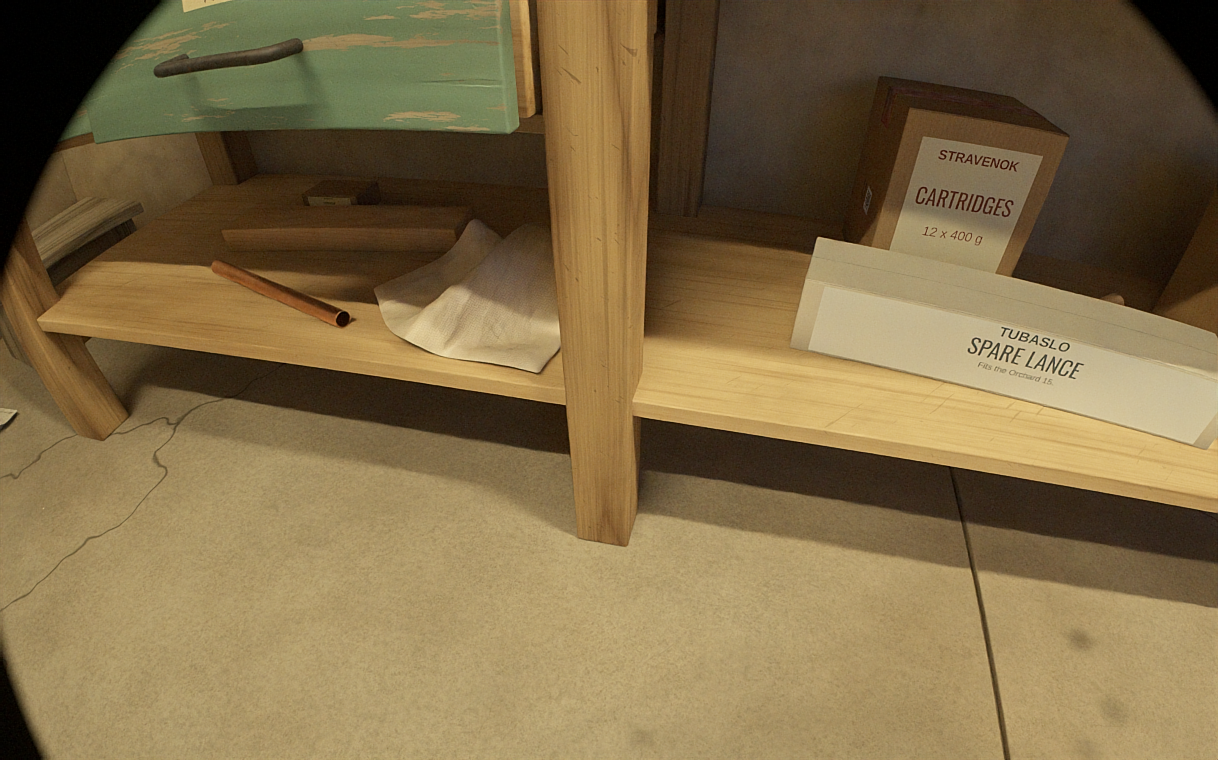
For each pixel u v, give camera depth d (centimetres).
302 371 102.3
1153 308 80.4
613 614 70.0
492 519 79.7
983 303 60.4
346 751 57.2
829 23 79.2
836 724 61.3
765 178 97.4
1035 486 87.6
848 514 82.4
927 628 69.8
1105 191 85.7
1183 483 54.7
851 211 87.6
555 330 69.0
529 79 39.3
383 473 85.2
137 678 60.5
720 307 74.8
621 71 38.2
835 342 66.1
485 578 73.0
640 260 52.1
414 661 64.8
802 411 60.4
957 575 75.4
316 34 34.3
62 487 80.4
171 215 96.1
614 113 40.3
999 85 79.5
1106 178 84.3
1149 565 76.9
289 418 93.2
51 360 75.8
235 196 101.4
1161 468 56.2
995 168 65.3
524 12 36.1
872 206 75.8
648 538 78.3
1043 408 62.4
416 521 79.0
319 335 67.8
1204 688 63.1
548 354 64.8
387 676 63.3
